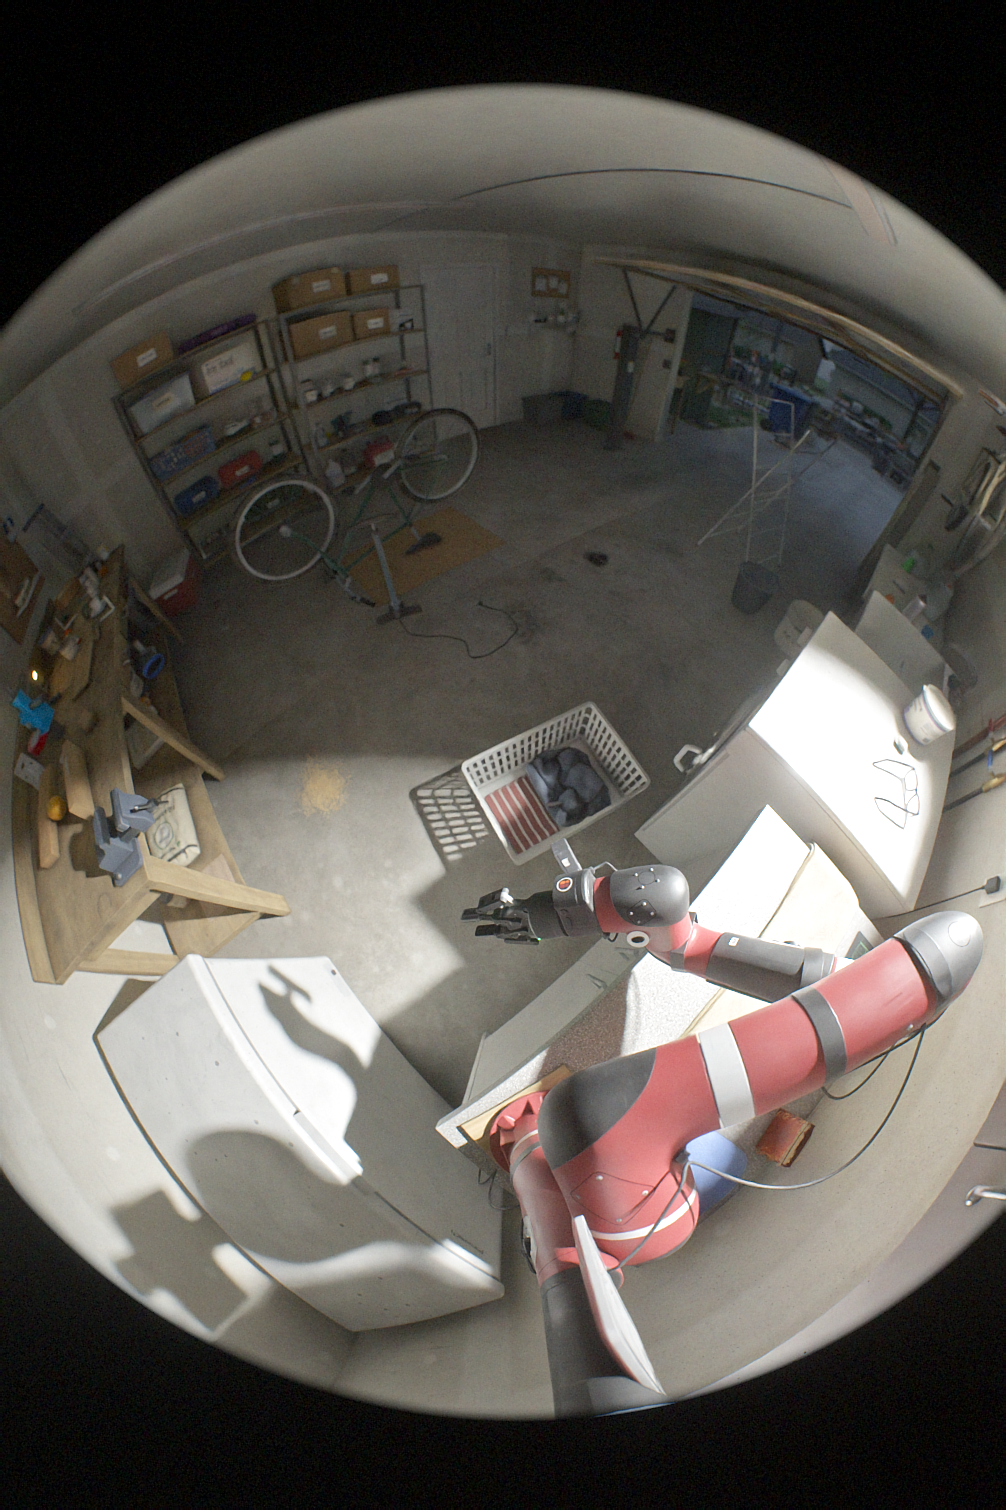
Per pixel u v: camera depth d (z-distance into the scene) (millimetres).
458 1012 1328
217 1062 525
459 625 2166
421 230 1226
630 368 2546
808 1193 261
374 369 2287
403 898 1524
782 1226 223
